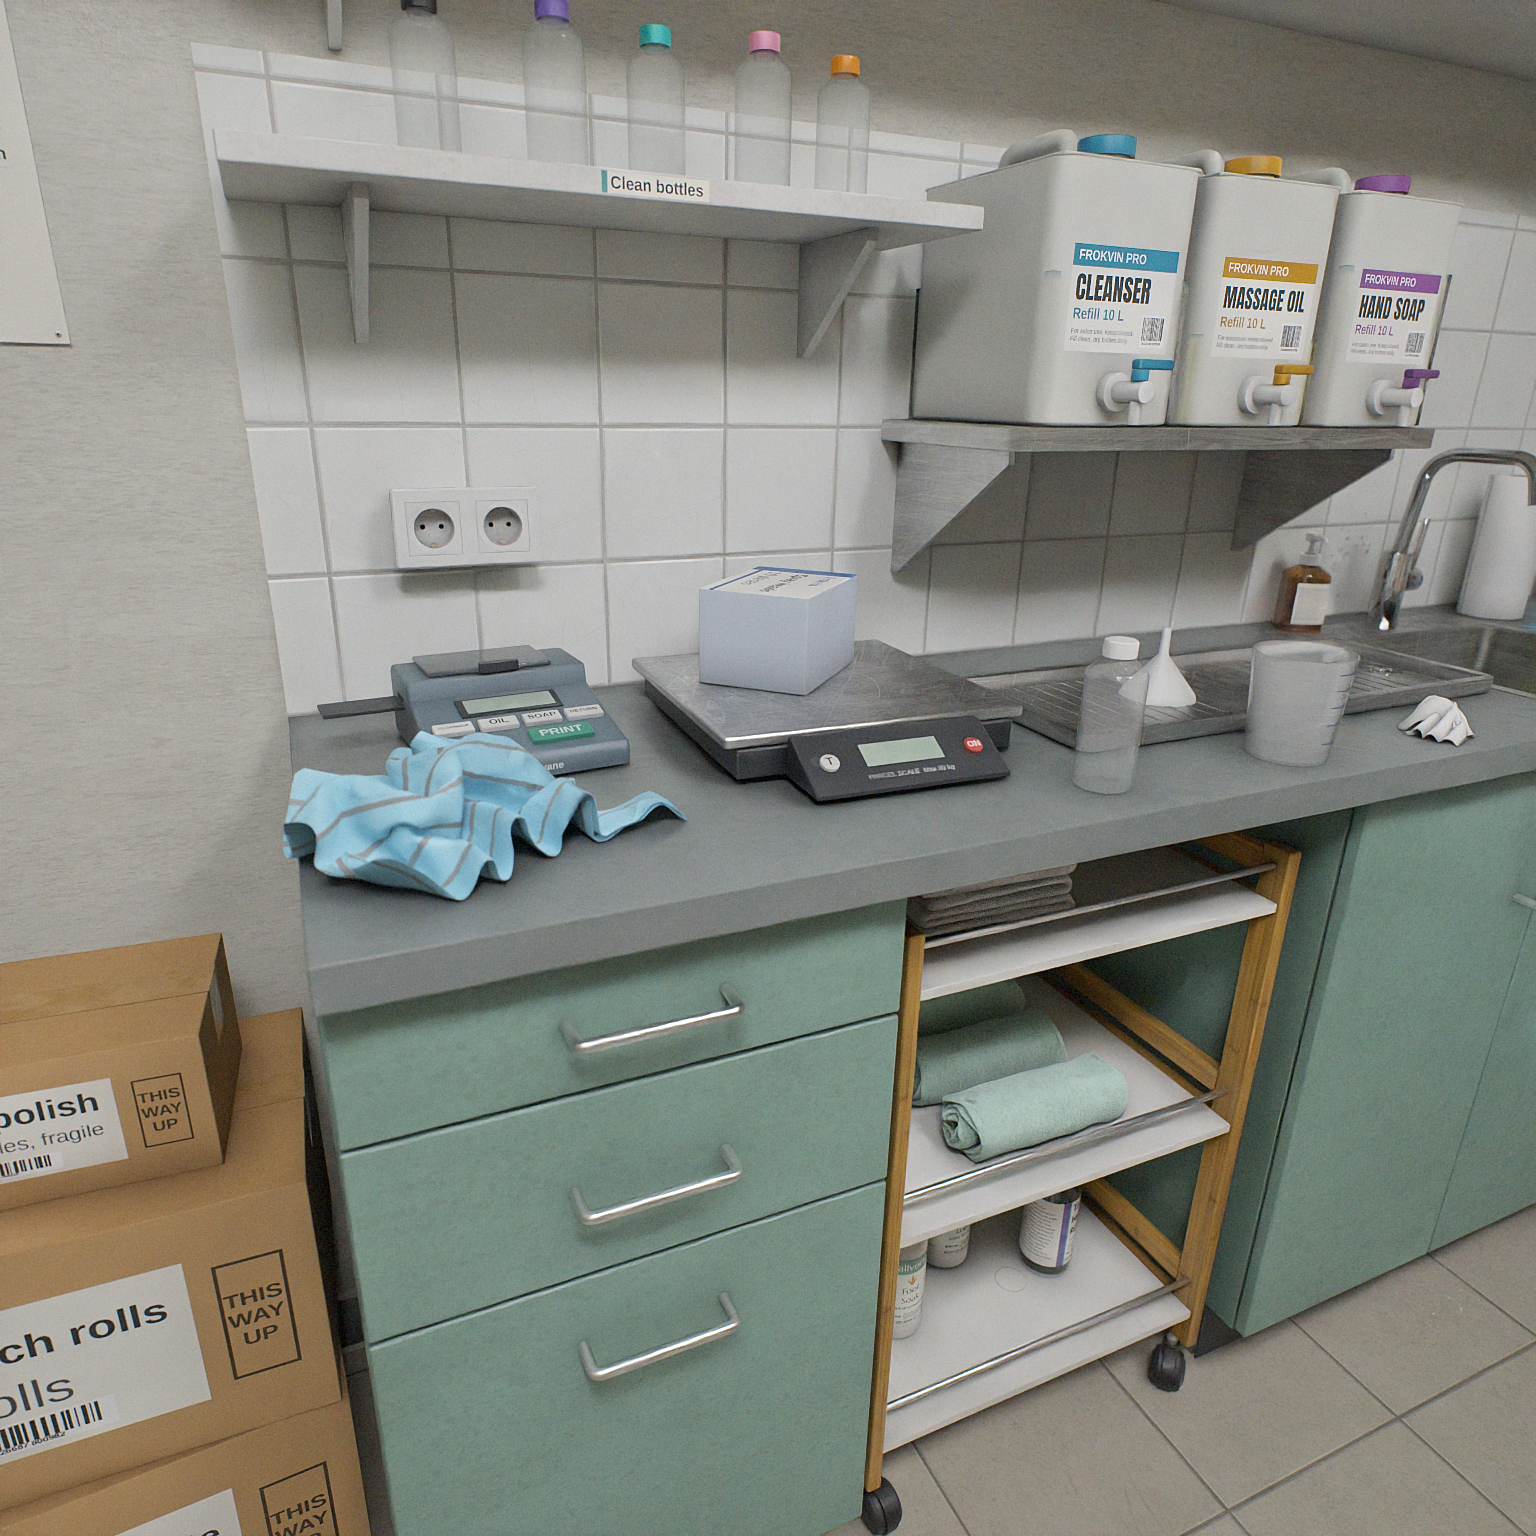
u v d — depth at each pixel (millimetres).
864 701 1039
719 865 791
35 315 928
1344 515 1686
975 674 1249
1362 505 1696
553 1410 884
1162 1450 1300
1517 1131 1468
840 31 1136
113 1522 950
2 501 966
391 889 745
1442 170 1549
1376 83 1450
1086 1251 1440
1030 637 1502
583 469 1165
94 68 896
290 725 1095
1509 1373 1412
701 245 1140
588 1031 776
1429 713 1123
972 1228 1477
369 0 958
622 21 1048
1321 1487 1259
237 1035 1087
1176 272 1095
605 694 1226
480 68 1011
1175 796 945
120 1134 901
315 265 1000
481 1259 802
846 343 1245
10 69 870
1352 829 1105
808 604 1021
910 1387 1239
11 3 862
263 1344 964
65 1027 902
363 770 972
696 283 1151
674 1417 948
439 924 698
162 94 920
